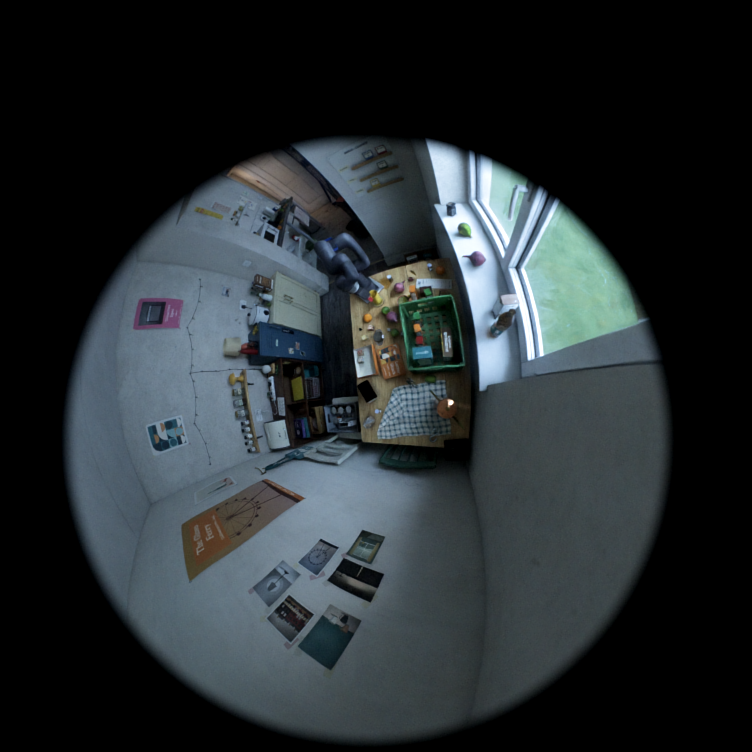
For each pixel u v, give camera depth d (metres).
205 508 0.584
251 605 0.210
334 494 0.802
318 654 0.128
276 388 1.479
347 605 0.264
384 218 0.477
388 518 0.599
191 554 0.279
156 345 0.376
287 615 0.212
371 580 0.337
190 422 0.822
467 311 0.602
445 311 0.635
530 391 0.210
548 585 0.066
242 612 0.179
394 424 1.025
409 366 0.723
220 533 0.441
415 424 0.957
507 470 0.324
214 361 0.935
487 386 0.514
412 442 1.003
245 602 0.211
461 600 0.227
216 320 0.809
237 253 0.477
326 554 0.433
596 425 0.056
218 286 0.652
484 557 0.326
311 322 1.603
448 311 0.623
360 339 0.942
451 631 0.157
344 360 1.841
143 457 0.417
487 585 0.232
